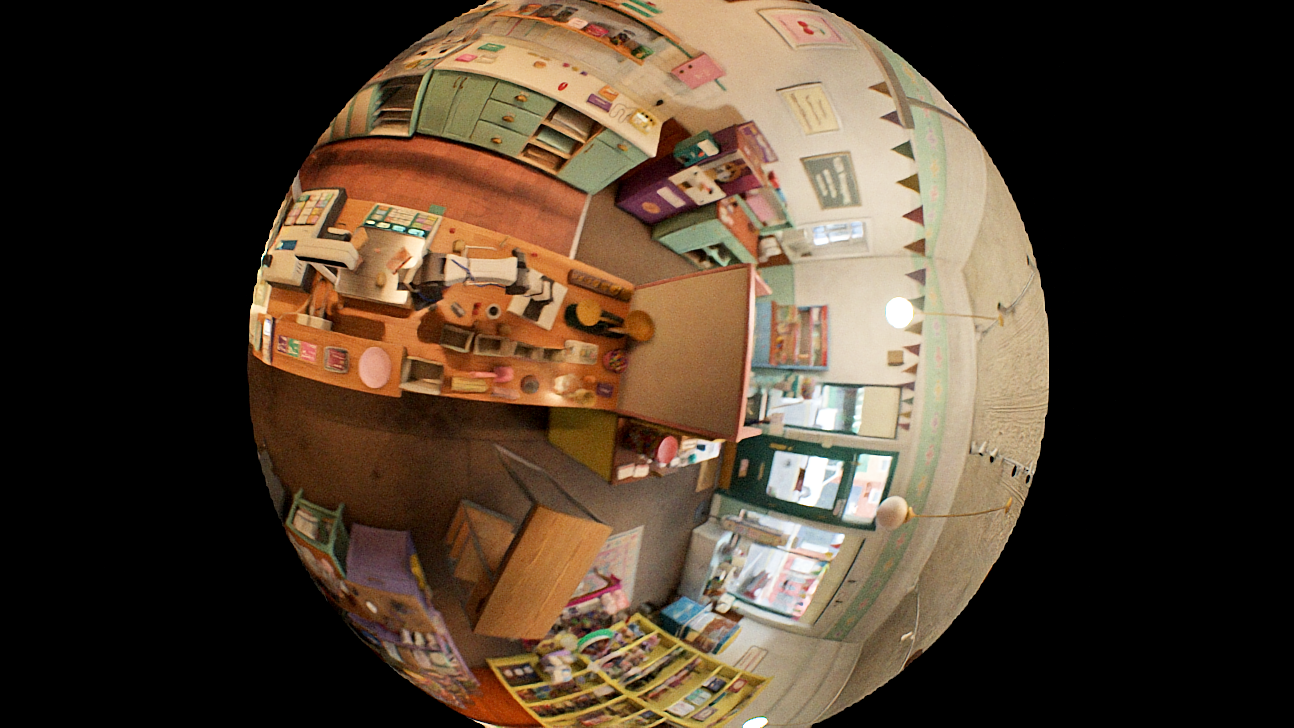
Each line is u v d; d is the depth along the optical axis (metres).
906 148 0.469
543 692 0.787
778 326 3.452
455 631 0.918
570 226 2.024
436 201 1.166
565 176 1.755
